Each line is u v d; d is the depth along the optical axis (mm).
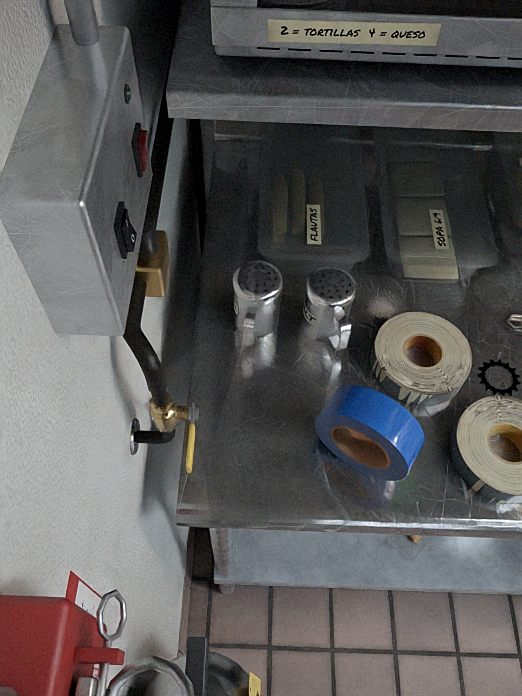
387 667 1494
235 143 1149
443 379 843
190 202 1282
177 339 1155
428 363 898
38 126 368
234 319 928
